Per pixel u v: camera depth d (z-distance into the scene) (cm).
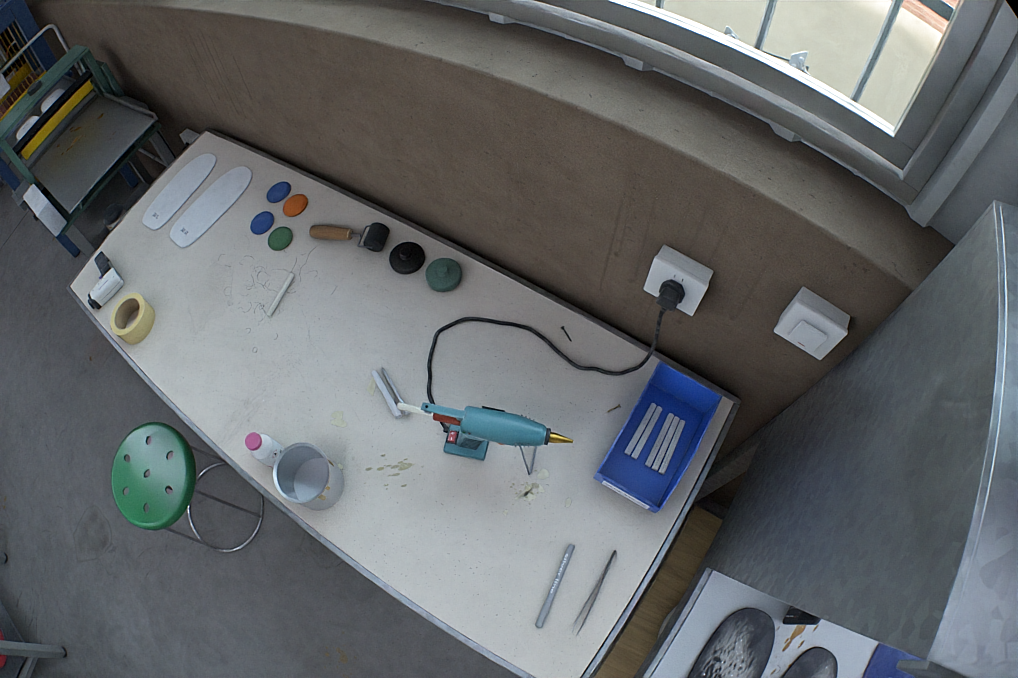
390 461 91.9
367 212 113.9
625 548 84.5
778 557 54.5
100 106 131.5
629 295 93.3
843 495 46.5
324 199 116.2
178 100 132.1
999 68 32.3
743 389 94.9
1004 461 23.7
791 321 67.9
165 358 101.5
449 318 102.6
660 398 94.4
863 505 40.9
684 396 92.4
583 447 91.9
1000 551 20.8
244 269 109.5
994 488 23.3
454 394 96.5
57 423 176.5
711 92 65.2
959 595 21.1
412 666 142.7
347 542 86.3
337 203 115.5
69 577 149.7
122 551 155.6
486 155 83.6
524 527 86.7
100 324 106.2
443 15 75.3
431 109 80.9
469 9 75.6
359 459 92.2
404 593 82.7
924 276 53.4
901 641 23.8
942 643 20.1
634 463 89.9
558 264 98.4
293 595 151.7
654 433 91.9
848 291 60.7
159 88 132.3
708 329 87.2
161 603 148.5
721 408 93.6
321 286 106.7
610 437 92.4
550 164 77.1
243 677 139.4
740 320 80.1
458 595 82.4
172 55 109.7
